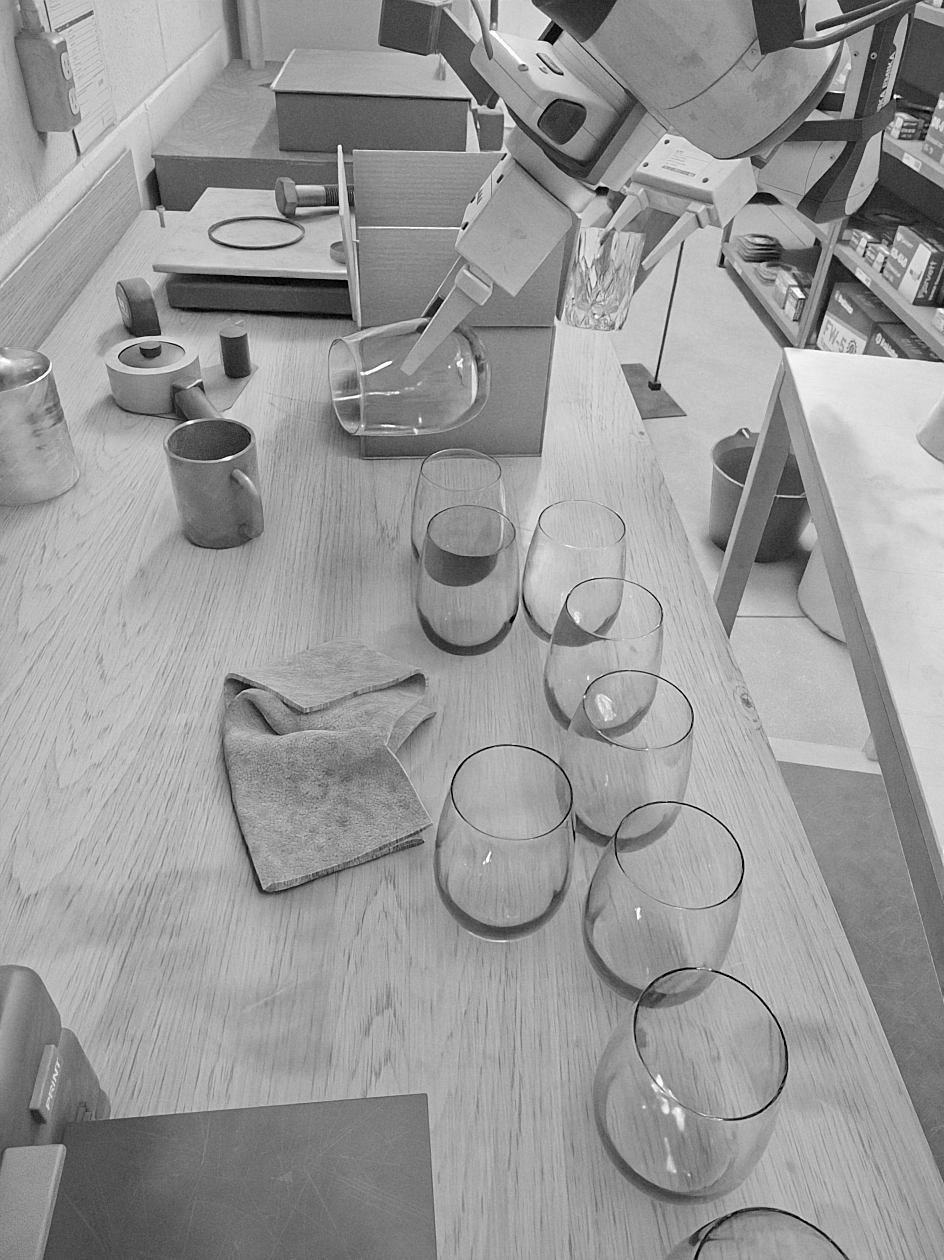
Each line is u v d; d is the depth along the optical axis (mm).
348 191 1399
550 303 885
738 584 1451
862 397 1126
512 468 984
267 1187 381
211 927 556
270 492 927
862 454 1016
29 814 613
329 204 1396
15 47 1100
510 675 737
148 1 1652
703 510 2553
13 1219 315
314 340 1212
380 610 792
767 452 1296
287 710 644
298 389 1103
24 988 366
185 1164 387
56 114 1148
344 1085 489
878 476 981
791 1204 455
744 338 3493
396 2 498
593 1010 527
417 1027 514
